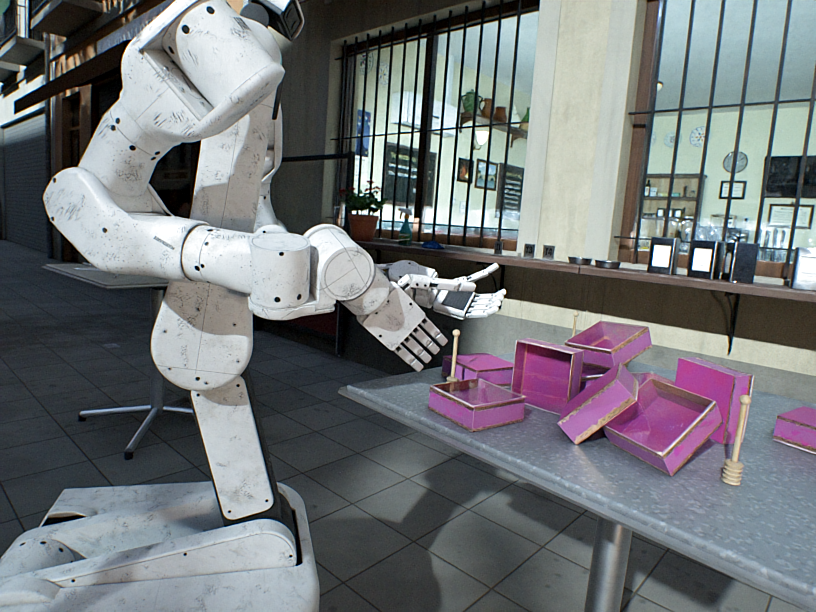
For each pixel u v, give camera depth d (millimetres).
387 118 3499
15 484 1830
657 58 2329
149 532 1027
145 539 1027
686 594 1501
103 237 667
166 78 637
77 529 989
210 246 663
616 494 578
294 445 2335
